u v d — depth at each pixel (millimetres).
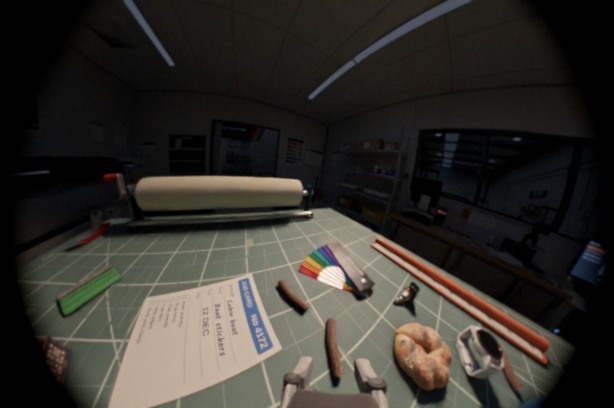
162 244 180
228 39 566
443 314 109
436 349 57
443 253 987
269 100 1996
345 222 548
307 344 102
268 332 109
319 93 1683
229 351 73
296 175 3110
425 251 1211
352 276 214
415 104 1122
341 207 2301
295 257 277
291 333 114
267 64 1037
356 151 1888
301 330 120
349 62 897
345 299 175
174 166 1515
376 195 1676
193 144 1621
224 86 1362
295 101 2027
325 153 3329
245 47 720
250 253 259
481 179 610
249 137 5876
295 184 454
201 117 1541
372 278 224
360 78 1138
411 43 432
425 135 4820
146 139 1027
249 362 69
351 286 197
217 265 195
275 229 397
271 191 395
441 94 779
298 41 710
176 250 186
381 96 1372
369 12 319
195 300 113
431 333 77
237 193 334
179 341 57
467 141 3120
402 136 1164
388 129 1632
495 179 3367
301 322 131
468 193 5860
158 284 101
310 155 3137
